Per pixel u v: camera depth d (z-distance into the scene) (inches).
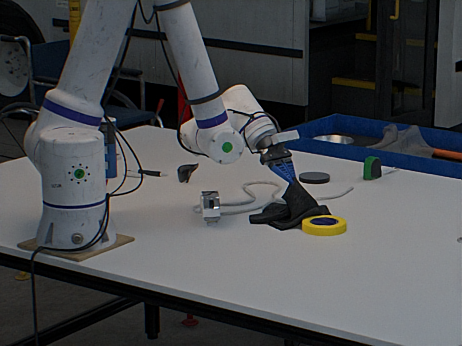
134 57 291.72
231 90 130.29
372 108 277.32
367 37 285.47
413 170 159.45
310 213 128.83
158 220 128.93
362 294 109.65
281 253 119.95
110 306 169.85
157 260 116.43
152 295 111.78
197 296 108.11
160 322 187.09
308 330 103.49
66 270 115.88
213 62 280.68
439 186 146.90
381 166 155.25
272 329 105.44
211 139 123.21
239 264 116.26
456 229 130.08
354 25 301.19
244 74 277.28
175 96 357.94
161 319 188.30
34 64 229.22
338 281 112.74
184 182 144.03
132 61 292.33
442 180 149.70
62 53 235.39
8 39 229.06
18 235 122.13
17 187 139.07
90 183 116.12
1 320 185.31
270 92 275.04
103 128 126.82
